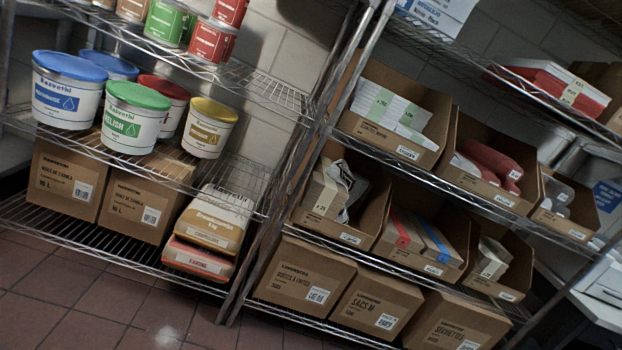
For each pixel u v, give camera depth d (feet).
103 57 3.951
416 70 4.493
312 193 3.717
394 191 4.986
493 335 4.627
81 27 4.142
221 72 4.416
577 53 4.478
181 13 2.999
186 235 3.793
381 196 4.206
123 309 3.868
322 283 4.135
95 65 3.540
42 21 4.110
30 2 3.213
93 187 3.837
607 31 4.377
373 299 4.295
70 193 3.853
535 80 3.269
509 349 4.631
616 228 5.694
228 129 4.174
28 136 4.685
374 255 4.777
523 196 3.902
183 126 4.697
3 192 4.578
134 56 4.302
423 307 4.606
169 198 3.919
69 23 3.936
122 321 3.736
